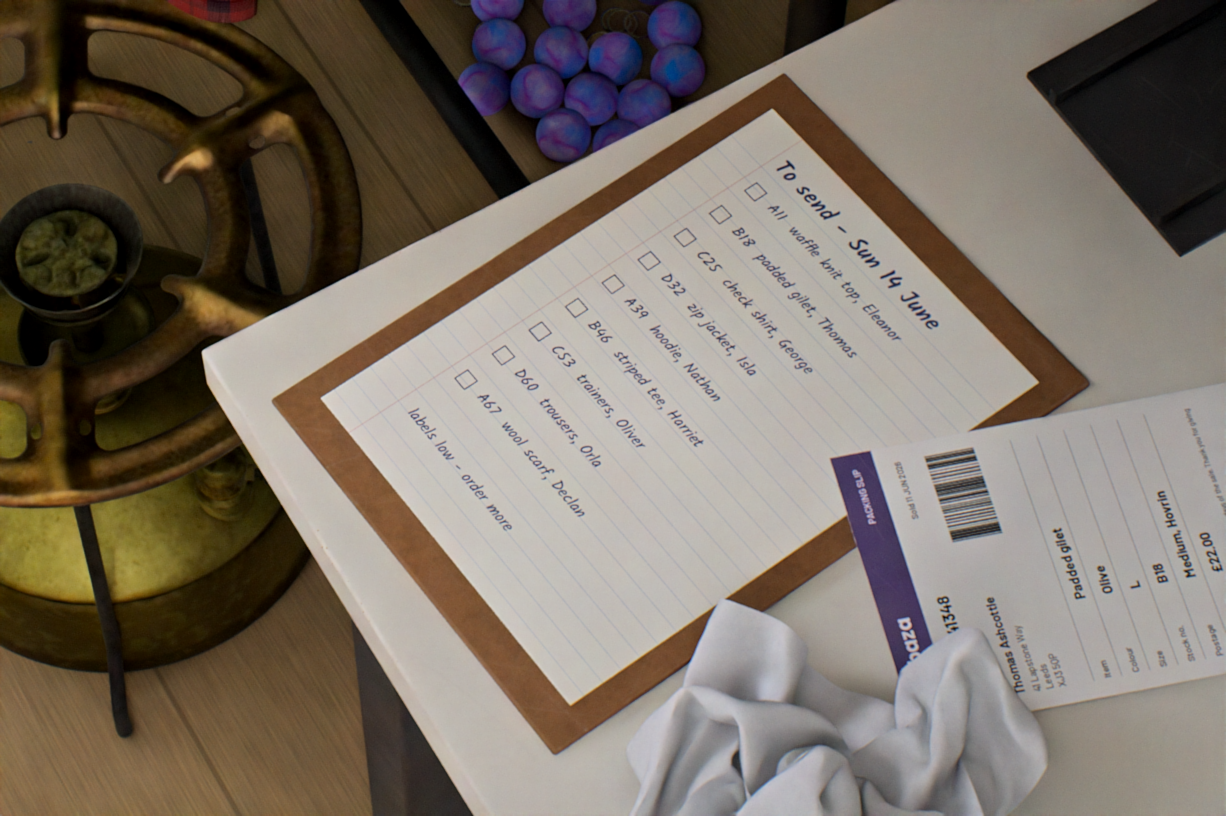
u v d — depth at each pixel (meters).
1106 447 1.135
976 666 1.058
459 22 2.196
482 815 1.090
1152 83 1.160
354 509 1.148
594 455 1.149
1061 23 1.243
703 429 1.152
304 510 1.149
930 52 1.240
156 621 1.881
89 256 1.773
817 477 1.137
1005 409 1.147
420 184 2.125
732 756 1.053
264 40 2.200
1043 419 1.142
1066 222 1.192
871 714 1.080
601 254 1.196
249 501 1.879
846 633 1.107
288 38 2.200
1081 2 1.247
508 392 1.166
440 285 1.197
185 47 1.828
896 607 1.107
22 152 2.163
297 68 2.185
